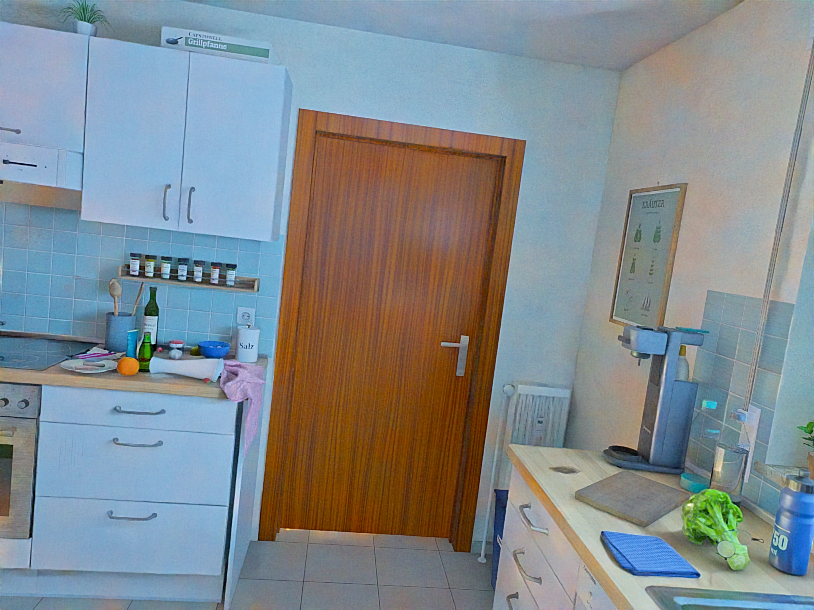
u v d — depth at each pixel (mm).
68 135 2397
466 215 3041
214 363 2358
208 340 2878
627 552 1369
